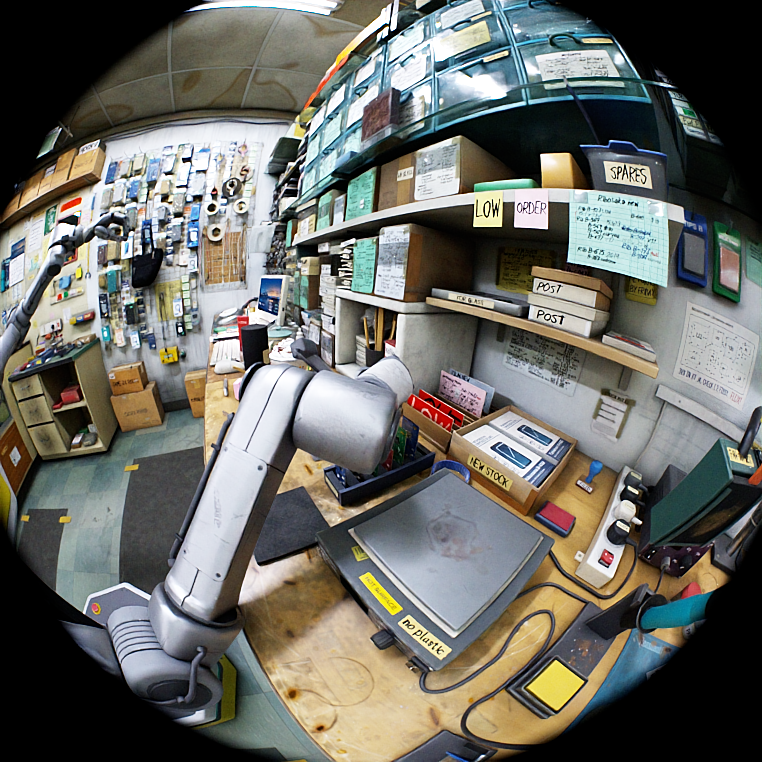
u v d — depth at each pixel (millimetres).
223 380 677
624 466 329
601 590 151
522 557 185
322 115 659
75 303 902
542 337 498
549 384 499
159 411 1515
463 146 284
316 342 895
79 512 530
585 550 222
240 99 948
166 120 746
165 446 1312
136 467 1046
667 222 101
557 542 250
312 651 133
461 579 173
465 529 229
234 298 1780
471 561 191
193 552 127
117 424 1302
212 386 634
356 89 421
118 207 838
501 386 615
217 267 1610
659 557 131
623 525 193
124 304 1155
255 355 623
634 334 319
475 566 185
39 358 533
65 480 625
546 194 208
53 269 196
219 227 1461
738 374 110
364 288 579
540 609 162
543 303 303
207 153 1108
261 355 633
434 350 562
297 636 146
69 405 800
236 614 130
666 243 111
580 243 196
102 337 1161
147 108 514
